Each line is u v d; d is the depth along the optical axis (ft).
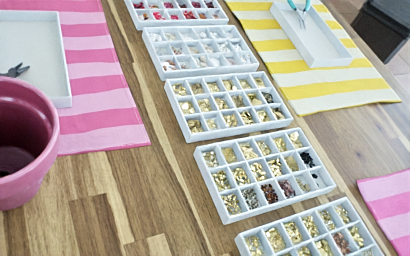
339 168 2.098
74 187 1.564
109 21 2.308
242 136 2.032
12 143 1.524
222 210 1.646
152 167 1.741
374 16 7.154
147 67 2.150
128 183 1.652
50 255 1.369
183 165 1.799
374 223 1.923
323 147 2.167
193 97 2.012
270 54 2.586
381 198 2.042
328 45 2.877
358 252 1.702
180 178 1.748
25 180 1.153
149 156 1.774
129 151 1.758
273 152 1.985
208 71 2.216
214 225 1.648
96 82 1.953
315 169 1.971
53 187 1.537
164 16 2.468
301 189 1.905
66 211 1.490
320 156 2.113
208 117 2.014
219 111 2.001
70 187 1.559
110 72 2.024
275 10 2.901
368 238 1.782
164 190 1.683
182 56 2.211
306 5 3.007
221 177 1.769
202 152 1.857
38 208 1.464
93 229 1.478
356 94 2.590
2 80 1.293
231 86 2.205
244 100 2.161
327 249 1.694
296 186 1.850
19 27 2.027
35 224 1.422
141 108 1.945
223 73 2.294
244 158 1.848
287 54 2.652
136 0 2.453
